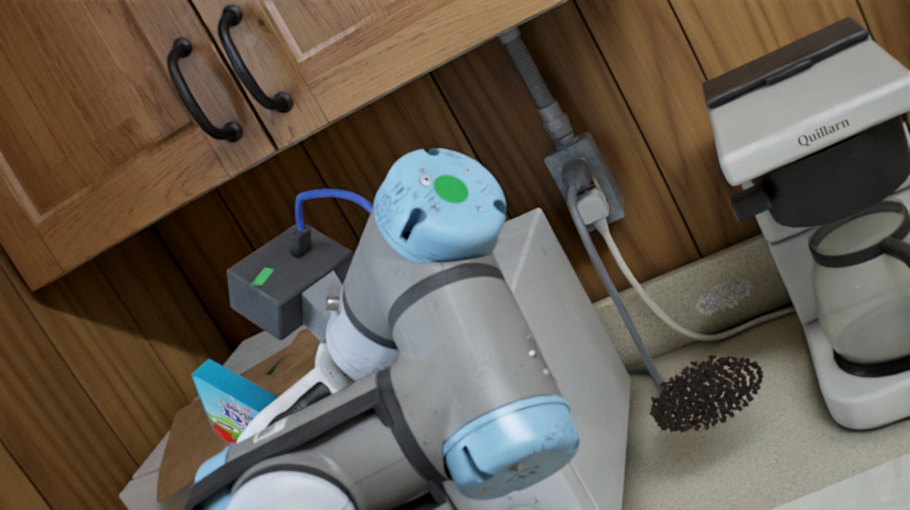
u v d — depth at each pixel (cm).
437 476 42.7
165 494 88.5
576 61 110.9
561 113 111.1
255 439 44.4
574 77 111.7
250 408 67.5
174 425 105.7
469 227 43.9
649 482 97.2
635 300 118.6
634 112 111.9
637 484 98.0
